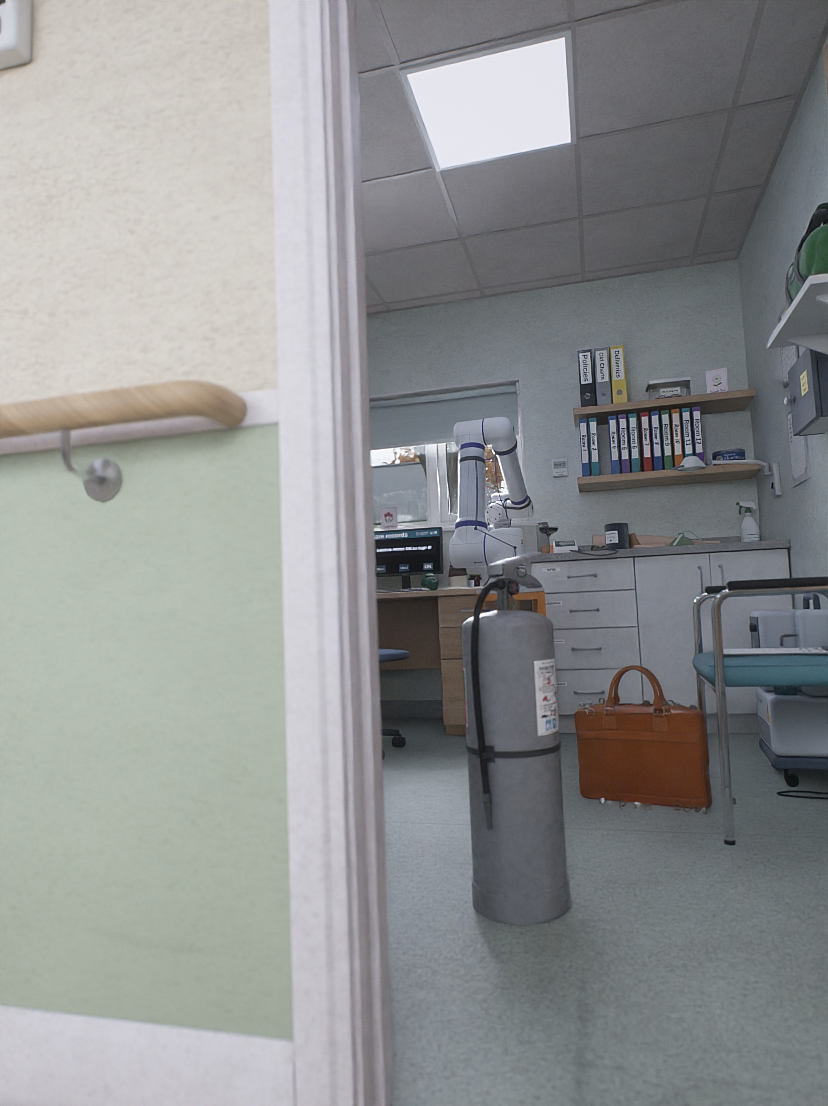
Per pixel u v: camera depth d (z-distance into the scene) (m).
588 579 3.489
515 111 2.704
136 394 0.857
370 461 0.996
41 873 0.949
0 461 1.017
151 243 0.979
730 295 3.968
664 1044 1.001
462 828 2.038
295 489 0.878
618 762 2.254
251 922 0.869
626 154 3.020
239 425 0.919
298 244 0.902
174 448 0.946
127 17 1.018
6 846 0.966
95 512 0.970
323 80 0.924
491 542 3.241
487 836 1.443
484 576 4.203
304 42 0.924
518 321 4.264
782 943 1.281
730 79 2.609
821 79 2.499
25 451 1.005
